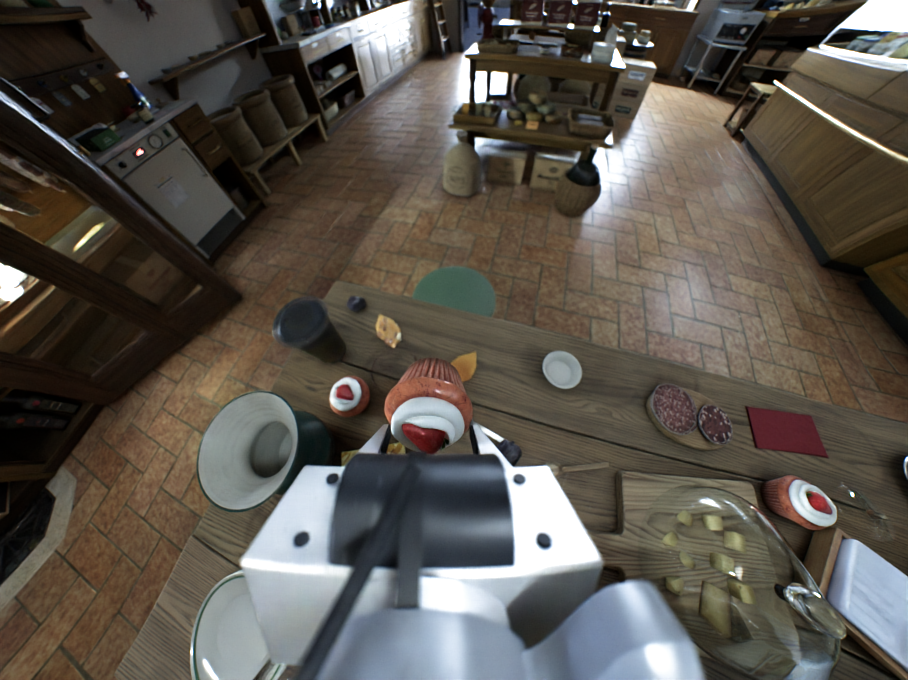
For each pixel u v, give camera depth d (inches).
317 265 68.28
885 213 45.62
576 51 57.92
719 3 104.29
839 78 56.52
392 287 62.65
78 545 37.90
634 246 64.30
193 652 11.63
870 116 50.67
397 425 7.78
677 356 48.96
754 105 82.52
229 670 11.48
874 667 10.56
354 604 2.48
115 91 51.02
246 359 55.61
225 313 62.62
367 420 19.21
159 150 51.55
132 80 53.56
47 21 38.21
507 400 19.24
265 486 12.57
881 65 50.58
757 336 49.30
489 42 65.21
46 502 41.81
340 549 3.21
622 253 63.33
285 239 74.90
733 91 116.02
